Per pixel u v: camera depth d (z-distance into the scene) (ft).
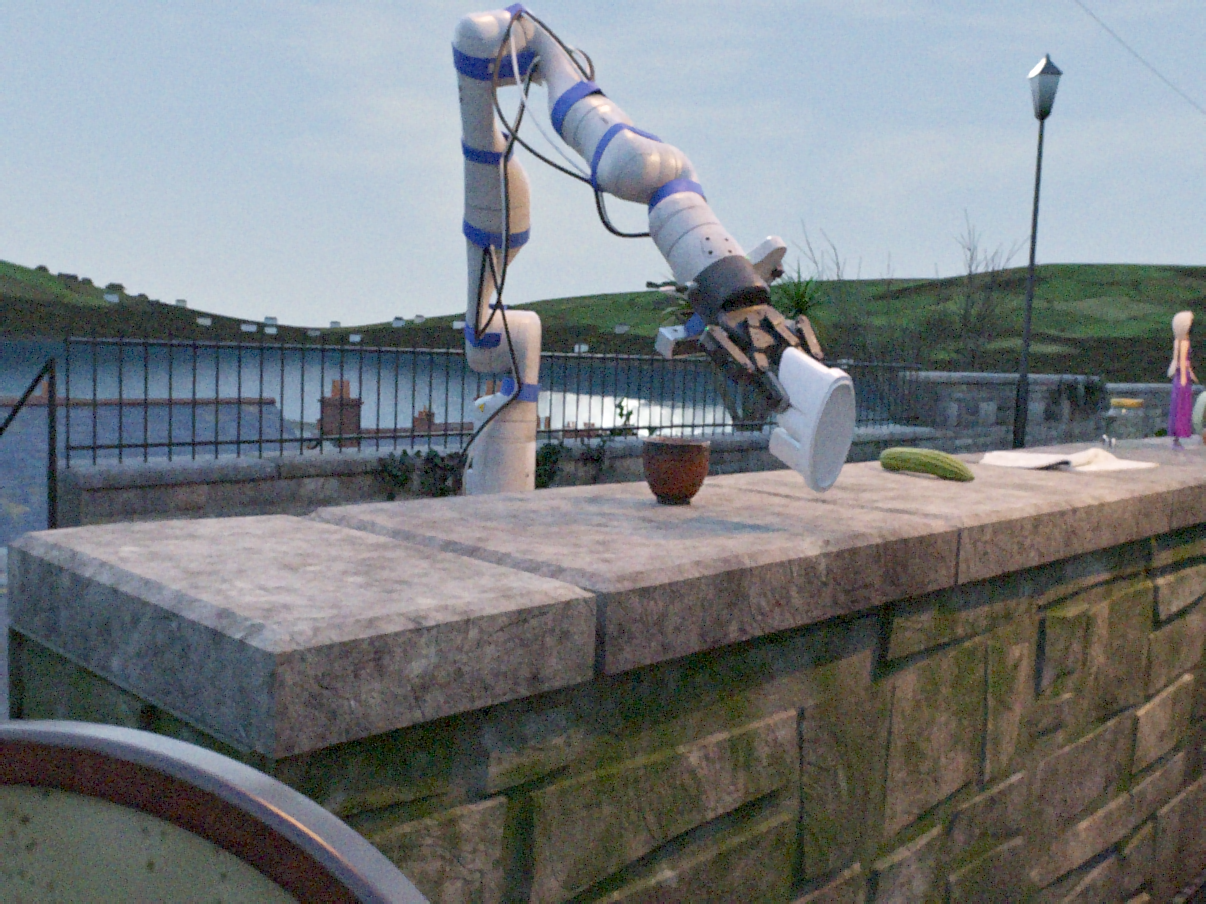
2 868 1.370
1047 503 4.632
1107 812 5.515
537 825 2.723
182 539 3.059
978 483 5.214
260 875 1.254
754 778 3.339
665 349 4.008
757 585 3.187
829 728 3.659
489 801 2.606
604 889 2.946
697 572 2.998
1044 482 5.407
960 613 4.197
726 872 3.318
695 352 4.065
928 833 4.220
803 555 3.347
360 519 3.524
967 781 4.395
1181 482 5.789
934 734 4.157
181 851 1.296
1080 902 5.375
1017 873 4.818
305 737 2.179
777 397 3.639
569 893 2.807
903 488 4.906
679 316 4.216
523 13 4.636
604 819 2.891
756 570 3.177
